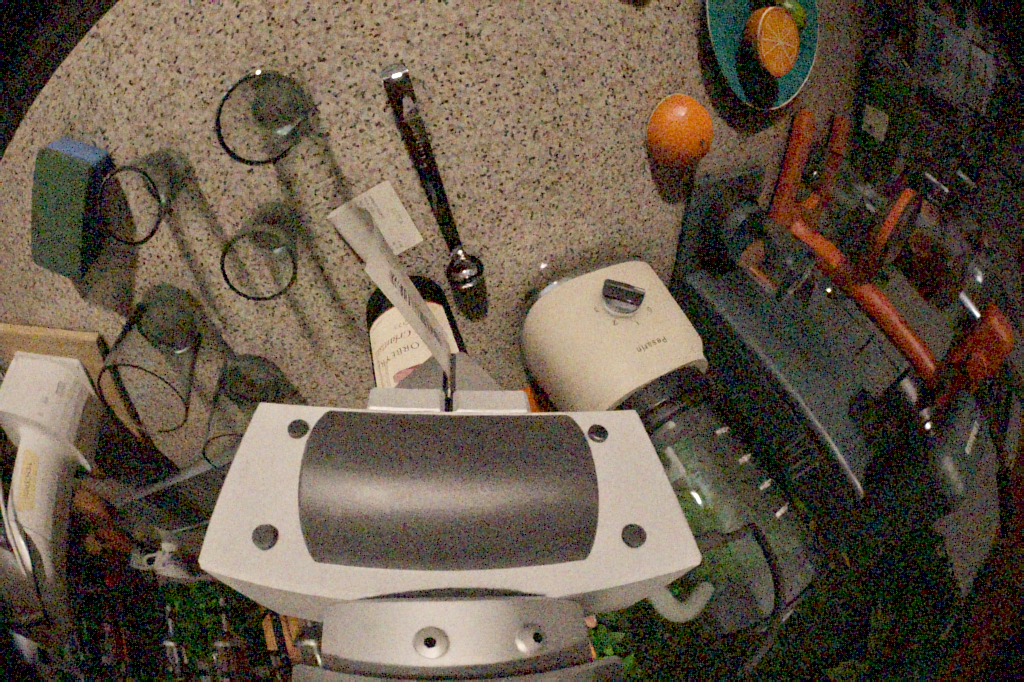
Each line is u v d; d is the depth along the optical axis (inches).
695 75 8.60
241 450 2.86
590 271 13.09
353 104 6.66
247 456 2.82
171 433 11.21
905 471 5.89
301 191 7.72
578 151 9.91
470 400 4.42
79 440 5.66
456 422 2.93
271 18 4.08
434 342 5.35
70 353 5.69
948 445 4.34
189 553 21.54
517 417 3.16
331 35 5.10
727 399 26.47
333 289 10.38
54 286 4.33
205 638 18.19
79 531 11.81
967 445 3.85
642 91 8.77
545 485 2.53
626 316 11.70
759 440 23.89
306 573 2.11
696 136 9.16
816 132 11.90
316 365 12.36
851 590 13.87
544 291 13.09
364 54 5.80
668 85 8.76
